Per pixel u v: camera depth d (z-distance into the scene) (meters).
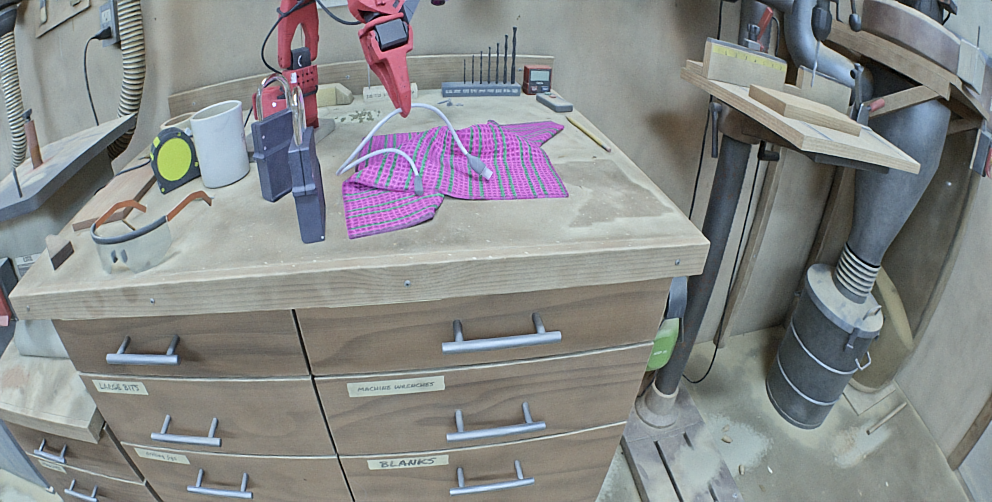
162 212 0.485
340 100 0.841
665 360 0.663
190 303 0.381
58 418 0.459
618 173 0.587
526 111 0.809
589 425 0.653
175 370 0.477
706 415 1.299
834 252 1.497
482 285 0.427
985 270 0.753
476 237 0.440
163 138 0.497
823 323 1.056
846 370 1.032
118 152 0.759
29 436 0.511
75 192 0.552
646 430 1.205
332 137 0.684
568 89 1.010
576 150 0.649
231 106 0.549
